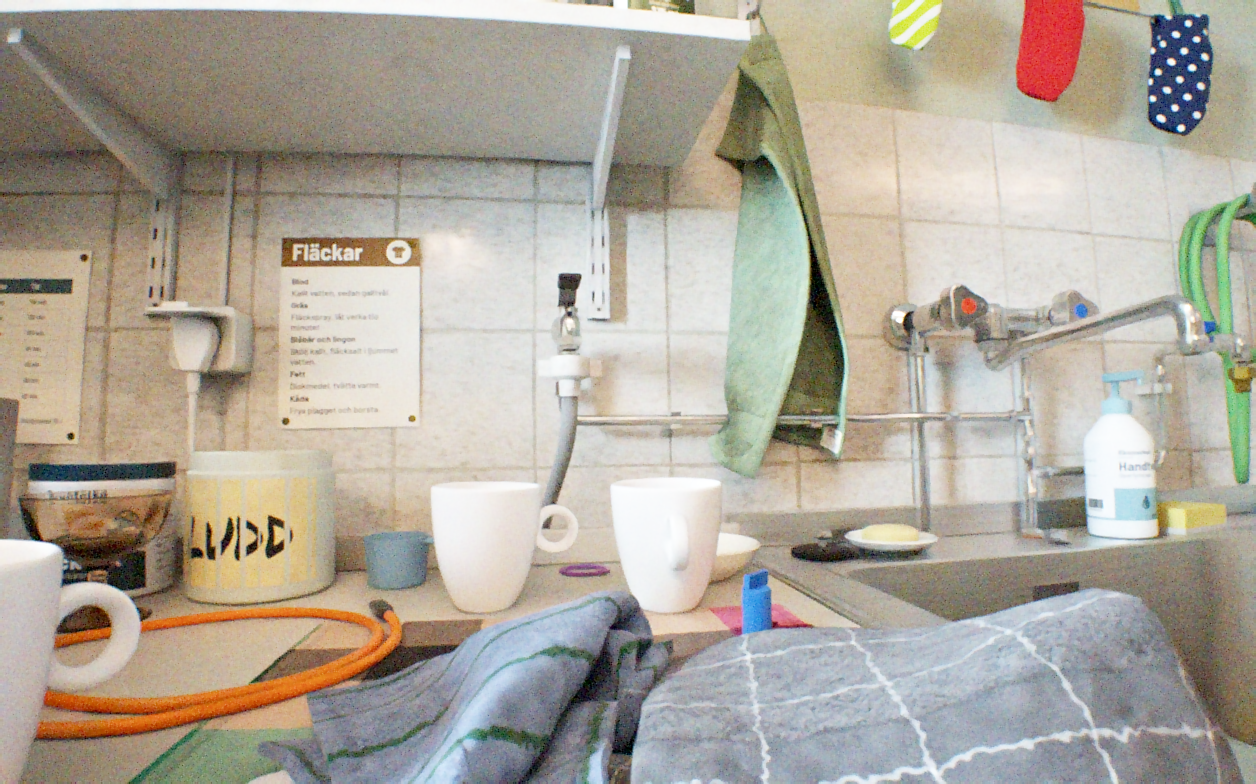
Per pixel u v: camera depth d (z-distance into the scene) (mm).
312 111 562
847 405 726
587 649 218
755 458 636
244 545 445
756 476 704
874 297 742
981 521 723
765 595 367
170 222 620
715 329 710
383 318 655
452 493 418
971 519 721
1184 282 793
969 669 169
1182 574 619
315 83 517
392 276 660
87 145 598
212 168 643
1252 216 776
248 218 645
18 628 152
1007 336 678
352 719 218
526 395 674
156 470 475
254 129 590
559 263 690
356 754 196
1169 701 147
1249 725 581
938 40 788
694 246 714
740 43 475
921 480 699
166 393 620
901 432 734
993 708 149
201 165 642
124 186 628
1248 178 856
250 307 639
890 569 571
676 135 628
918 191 763
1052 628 167
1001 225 779
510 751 166
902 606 426
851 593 468
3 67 456
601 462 679
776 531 685
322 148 637
